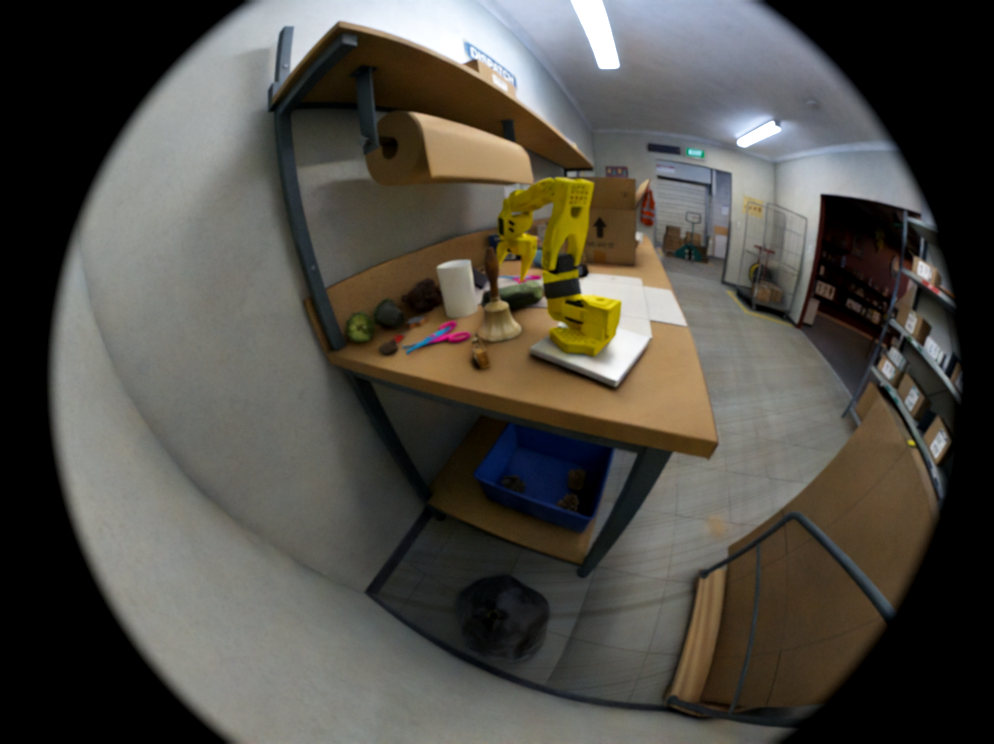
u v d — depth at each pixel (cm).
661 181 556.7
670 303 54.5
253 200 27.4
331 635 24.1
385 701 13.7
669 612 57.8
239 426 35.7
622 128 269.8
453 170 41.8
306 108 24.0
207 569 11.6
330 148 37.2
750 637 20.4
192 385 25.0
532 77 103.7
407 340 51.5
